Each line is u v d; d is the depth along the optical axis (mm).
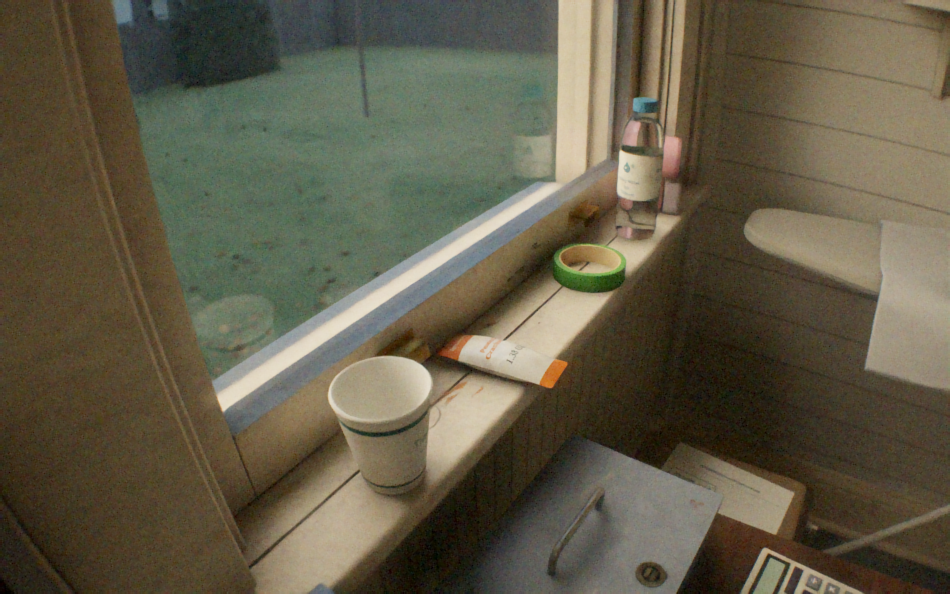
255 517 433
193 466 310
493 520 772
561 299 705
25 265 205
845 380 1234
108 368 251
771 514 828
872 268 803
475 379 579
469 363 598
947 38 775
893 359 755
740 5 1015
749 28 1027
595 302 697
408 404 472
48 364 224
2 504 207
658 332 1290
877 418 1220
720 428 1505
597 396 1014
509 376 564
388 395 473
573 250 775
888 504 1266
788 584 526
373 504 446
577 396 917
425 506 458
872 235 907
